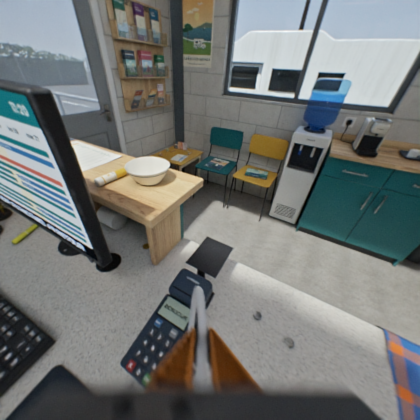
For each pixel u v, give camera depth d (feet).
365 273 5.662
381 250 5.822
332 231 6.263
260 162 7.915
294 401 0.174
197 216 7.408
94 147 2.641
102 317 1.524
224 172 7.197
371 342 1.484
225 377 0.305
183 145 8.677
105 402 0.172
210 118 8.036
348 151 5.302
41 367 1.276
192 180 2.029
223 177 9.164
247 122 7.387
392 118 5.450
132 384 1.225
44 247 2.054
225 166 7.634
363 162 4.898
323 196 5.867
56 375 1.236
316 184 5.797
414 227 5.148
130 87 6.460
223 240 6.455
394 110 5.481
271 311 1.624
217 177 9.333
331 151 5.238
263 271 5.539
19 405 1.130
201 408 0.165
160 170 2.053
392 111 5.540
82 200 1.054
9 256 1.947
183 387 0.189
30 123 0.835
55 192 1.089
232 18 6.268
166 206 1.641
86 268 1.872
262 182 6.715
